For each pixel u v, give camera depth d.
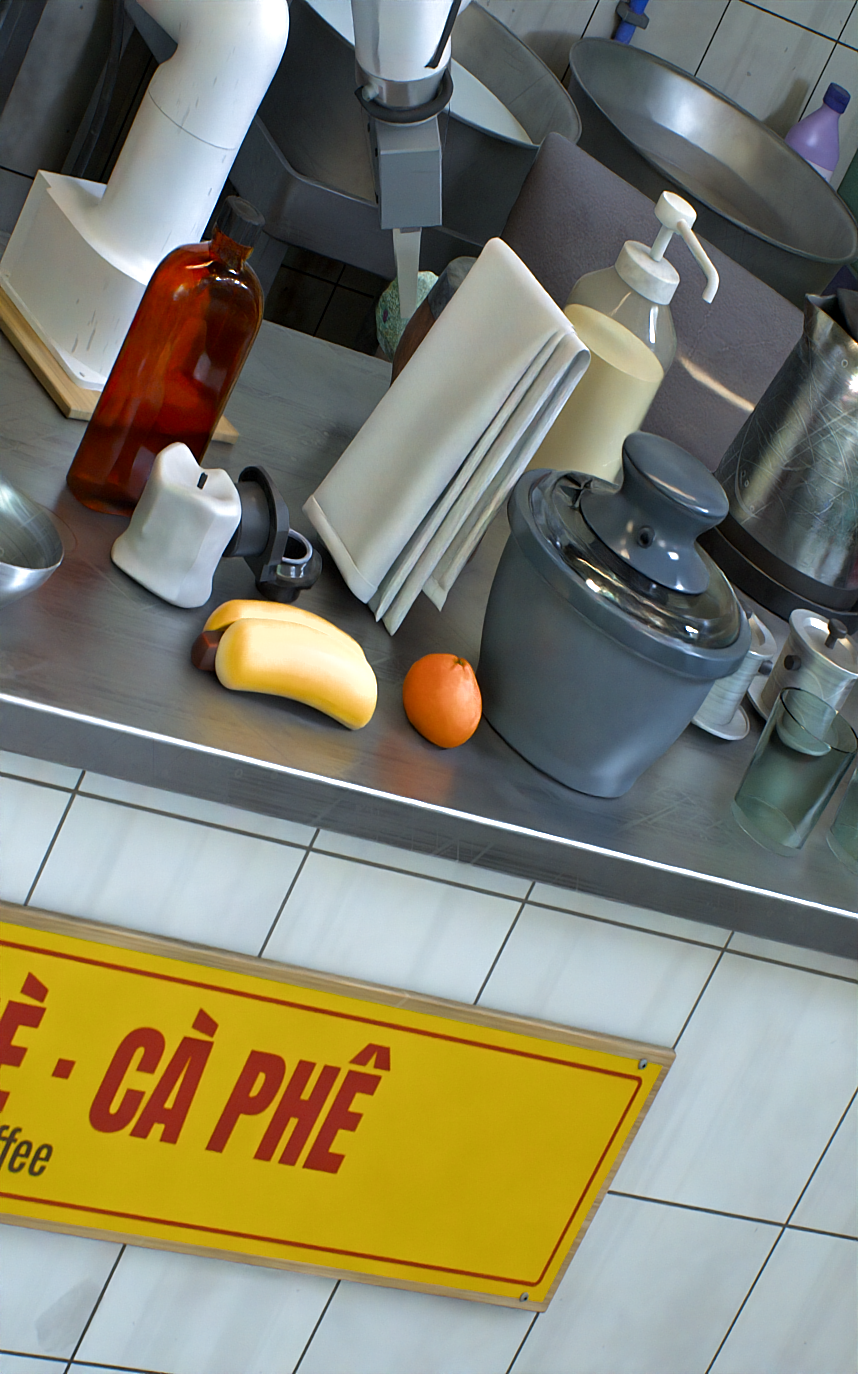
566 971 3.017
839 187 5.738
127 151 3.048
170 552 2.847
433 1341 3.159
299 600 2.986
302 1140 2.973
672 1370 3.304
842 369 3.441
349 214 4.711
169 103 3.017
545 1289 3.172
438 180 3.183
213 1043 2.885
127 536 2.870
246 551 2.906
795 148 5.532
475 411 2.987
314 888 2.864
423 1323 3.144
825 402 3.448
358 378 3.380
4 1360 2.965
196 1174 2.943
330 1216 3.026
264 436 3.182
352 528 3.036
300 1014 2.908
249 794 2.766
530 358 2.975
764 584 3.472
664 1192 3.190
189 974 2.842
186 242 3.060
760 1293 3.304
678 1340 3.288
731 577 3.482
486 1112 3.043
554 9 5.368
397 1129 3.010
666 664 2.919
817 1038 3.177
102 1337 2.997
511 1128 3.064
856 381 3.438
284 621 2.822
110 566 2.860
